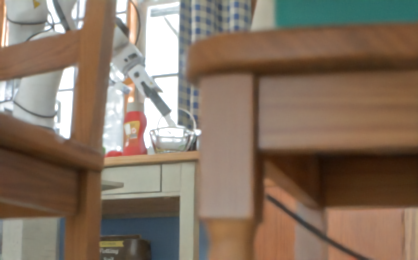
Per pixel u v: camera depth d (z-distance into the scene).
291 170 0.760
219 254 0.606
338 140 0.590
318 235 0.760
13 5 2.086
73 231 1.046
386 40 0.554
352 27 0.563
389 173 0.910
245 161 0.600
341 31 0.564
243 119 0.602
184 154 2.311
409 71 0.577
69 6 2.352
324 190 0.932
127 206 2.699
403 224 2.176
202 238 2.868
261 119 0.609
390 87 0.581
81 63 1.076
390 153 0.895
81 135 1.053
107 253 2.765
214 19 2.823
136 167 2.400
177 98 2.834
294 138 0.601
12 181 0.910
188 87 2.883
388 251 2.194
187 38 2.884
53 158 0.966
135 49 2.543
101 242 2.778
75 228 1.045
